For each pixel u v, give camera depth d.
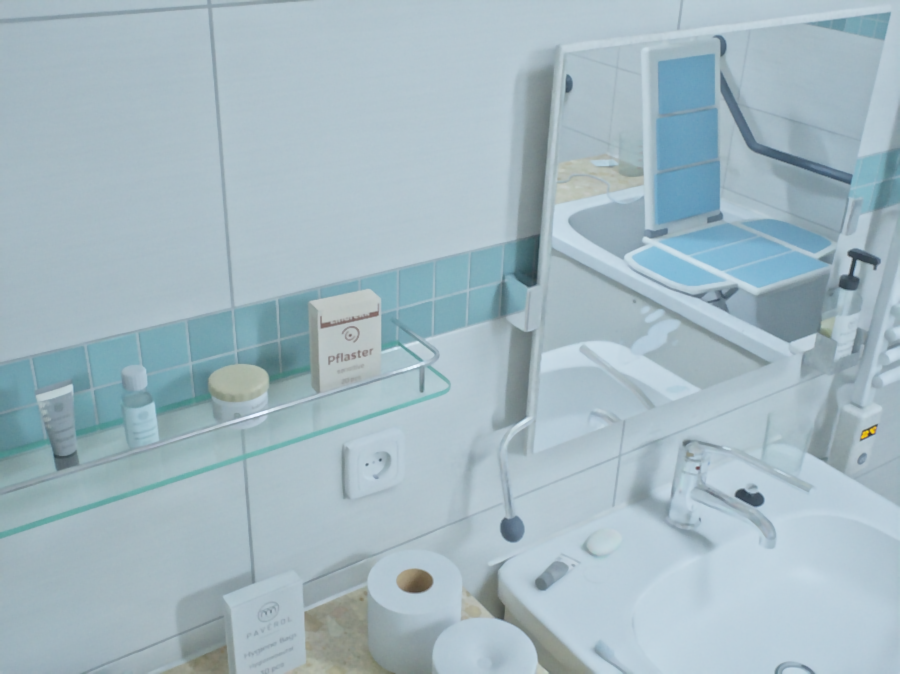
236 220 0.993
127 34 0.862
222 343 1.041
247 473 1.130
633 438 1.523
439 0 1.022
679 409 1.561
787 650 1.476
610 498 1.553
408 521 1.313
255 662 1.140
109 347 0.971
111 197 0.912
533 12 1.095
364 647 1.214
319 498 1.207
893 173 1.631
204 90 0.920
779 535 1.570
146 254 0.953
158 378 1.015
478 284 1.212
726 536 1.518
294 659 1.175
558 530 1.510
